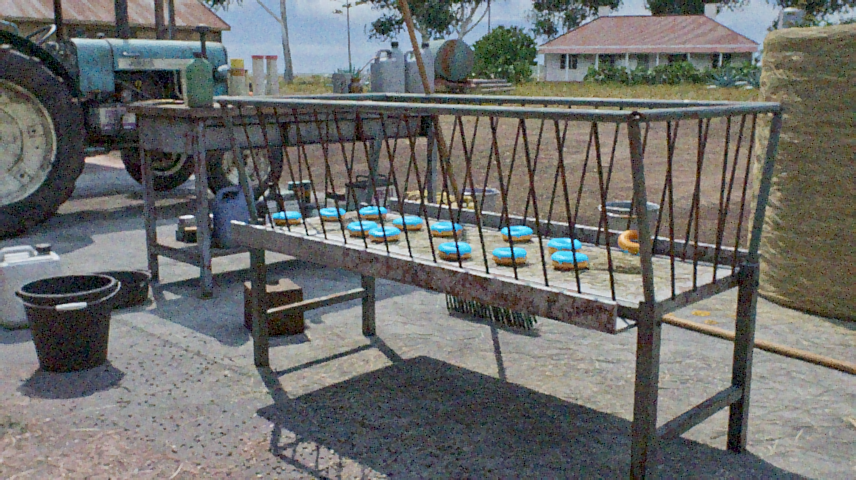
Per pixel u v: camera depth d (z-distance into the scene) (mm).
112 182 7983
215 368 2947
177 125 3823
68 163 5400
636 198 1762
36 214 5301
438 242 2595
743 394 2259
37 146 5359
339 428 2454
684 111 1835
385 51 4501
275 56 3993
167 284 4127
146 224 4158
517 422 2490
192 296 3905
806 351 3136
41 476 2158
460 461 2245
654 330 1851
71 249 4946
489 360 3036
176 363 3003
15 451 2299
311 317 3570
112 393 2721
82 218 5993
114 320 3541
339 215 2531
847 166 3417
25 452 2294
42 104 5262
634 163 1732
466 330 3390
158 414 2554
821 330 3384
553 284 2079
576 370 2930
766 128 3805
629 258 2198
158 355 3088
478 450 2311
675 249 2474
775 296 3767
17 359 3044
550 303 1913
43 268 3406
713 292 2129
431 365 2980
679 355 3091
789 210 3661
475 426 2468
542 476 2162
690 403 2631
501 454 2283
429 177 4836
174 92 6588
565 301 1883
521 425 2475
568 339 3276
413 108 2117
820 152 3492
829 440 2375
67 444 2341
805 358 3019
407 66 4629
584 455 2281
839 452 2298
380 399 2672
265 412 2569
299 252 2547
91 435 2397
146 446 2335
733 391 2224
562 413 2563
